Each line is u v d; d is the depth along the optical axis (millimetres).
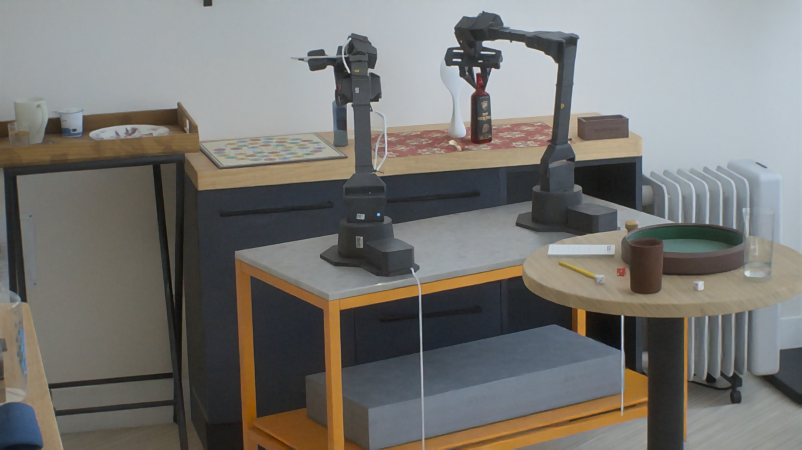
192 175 5464
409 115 5882
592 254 4443
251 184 5406
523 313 5996
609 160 5639
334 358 4763
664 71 6027
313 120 5822
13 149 5247
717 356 5856
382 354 5604
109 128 5564
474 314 5640
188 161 5525
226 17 5708
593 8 5940
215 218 5425
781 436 5635
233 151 5577
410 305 5594
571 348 5342
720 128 6103
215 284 5461
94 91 5667
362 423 4962
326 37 5783
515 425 5106
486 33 5352
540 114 5968
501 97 5932
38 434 2911
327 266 4955
